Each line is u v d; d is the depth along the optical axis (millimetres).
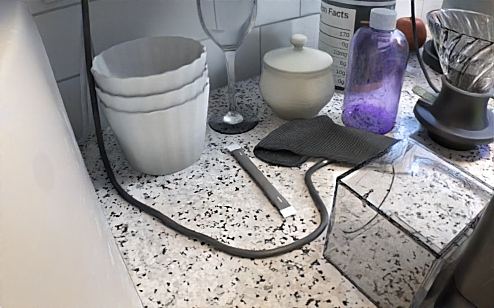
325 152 349
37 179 80
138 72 360
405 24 579
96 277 103
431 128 346
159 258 259
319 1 530
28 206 74
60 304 82
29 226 74
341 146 350
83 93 323
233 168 346
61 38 339
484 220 151
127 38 384
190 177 337
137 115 289
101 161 361
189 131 322
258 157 356
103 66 323
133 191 322
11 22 121
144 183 331
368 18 404
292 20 516
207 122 419
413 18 473
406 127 398
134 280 242
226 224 287
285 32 518
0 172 67
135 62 355
